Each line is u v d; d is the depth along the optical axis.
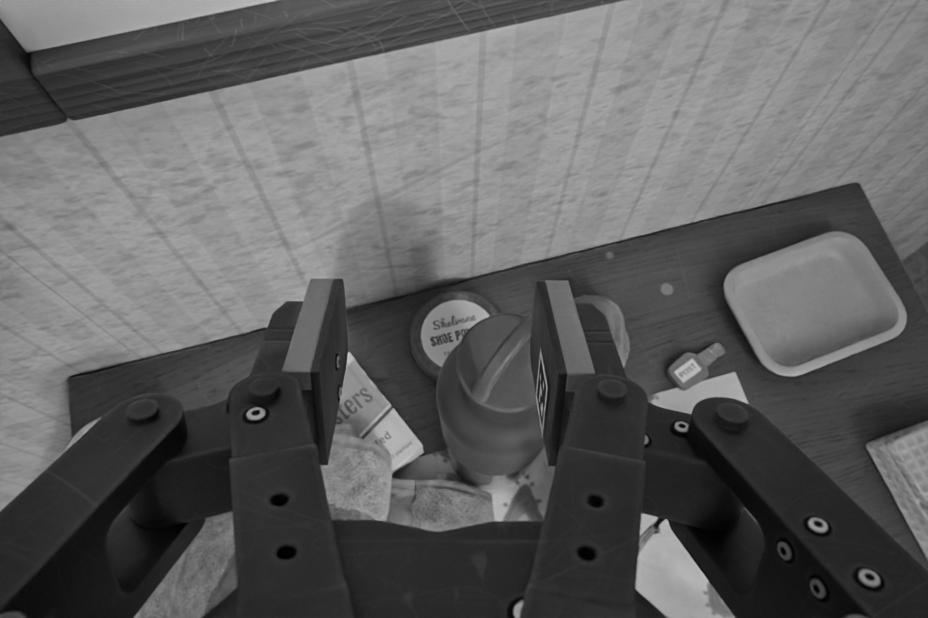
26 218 0.410
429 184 0.486
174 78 0.312
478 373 0.368
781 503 0.106
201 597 0.498
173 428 0.118
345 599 0.083
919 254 0.932
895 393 0.598
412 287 0.633
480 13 0.323
